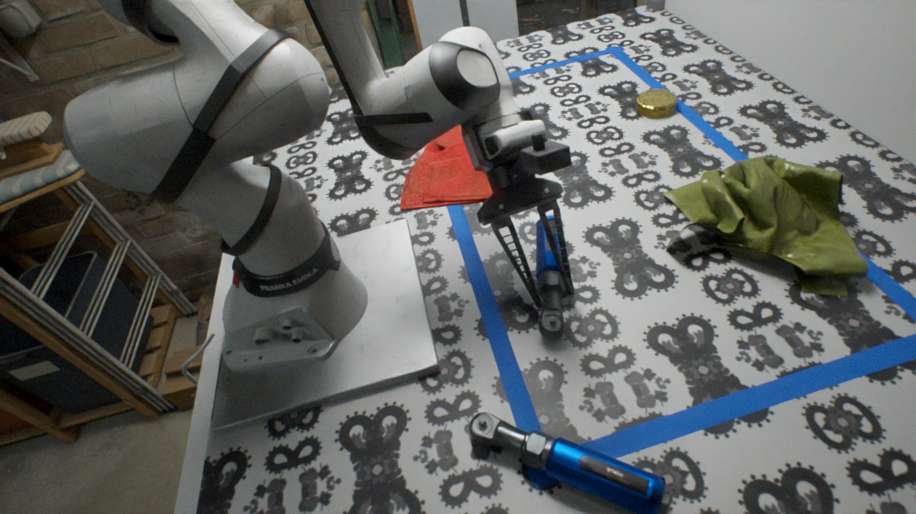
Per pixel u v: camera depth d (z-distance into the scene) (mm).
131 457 1578
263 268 583
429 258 792
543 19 3552
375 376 634
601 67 1148
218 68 440
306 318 637
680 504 492
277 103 458
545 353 638
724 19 1106
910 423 511
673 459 523
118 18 459
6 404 1449
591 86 1094
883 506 464
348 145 1075
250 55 442
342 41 585
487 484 534
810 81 922
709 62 1092
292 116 472
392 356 651
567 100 1067
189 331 1929
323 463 579
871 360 564
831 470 492
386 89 583
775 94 966
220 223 527
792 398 547
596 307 676
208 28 435
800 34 915
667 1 1302
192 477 594
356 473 565
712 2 1129
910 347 567
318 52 1465
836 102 879
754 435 527
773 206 673
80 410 1606
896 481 476
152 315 1889
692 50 1142
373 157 1025
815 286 640
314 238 603
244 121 456
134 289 1926
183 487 587
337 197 946
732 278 674
